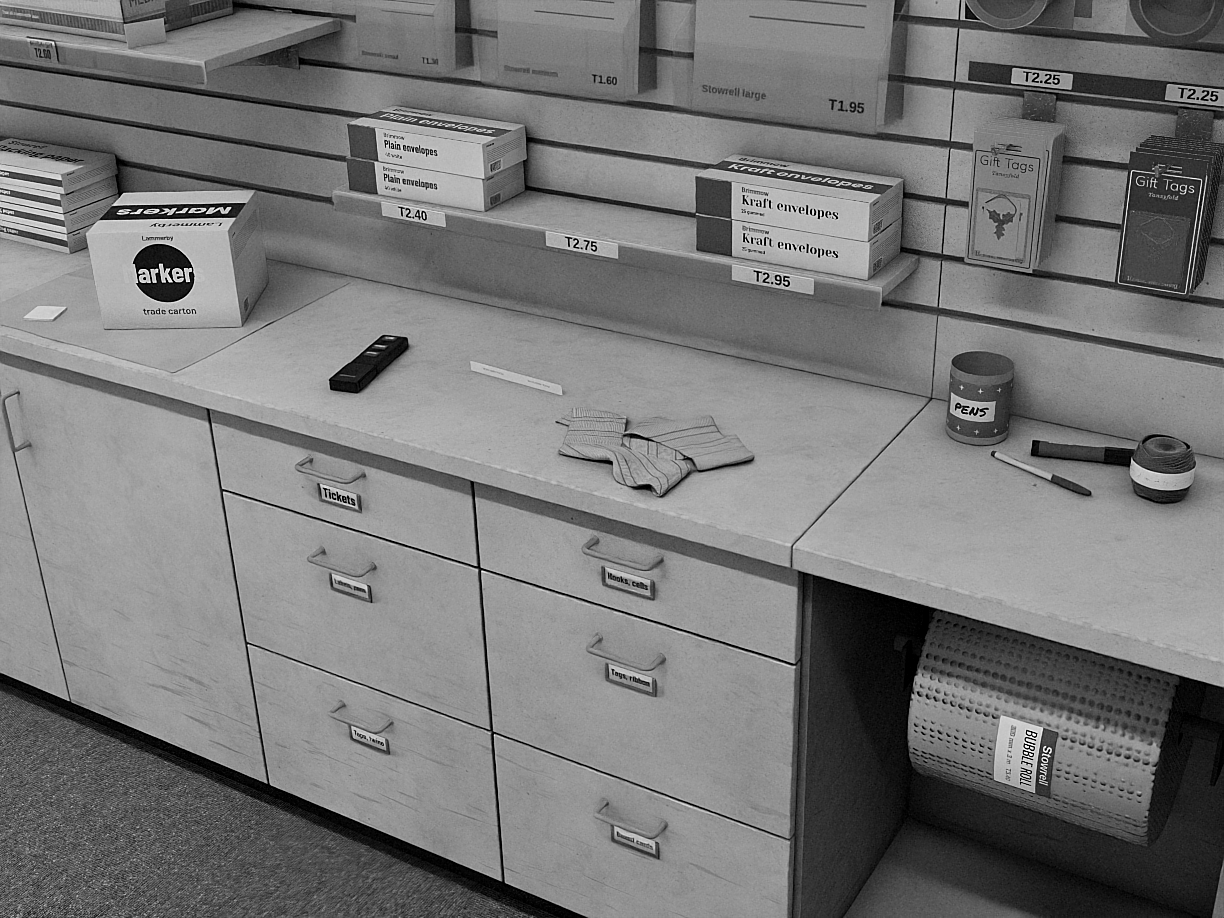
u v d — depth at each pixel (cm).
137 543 257.9
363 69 248.7
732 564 194.0
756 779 207.0
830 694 206.2
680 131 222.0
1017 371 210.2
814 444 207.4
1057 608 171.4
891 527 187.8
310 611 241.5
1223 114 184.3
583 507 199.5
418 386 227.2
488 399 222.6
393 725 242.4
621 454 202.4
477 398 223.0
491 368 228.9
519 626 218.5
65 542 268.8
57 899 258.8
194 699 268.0
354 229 262.3
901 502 193.1
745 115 216.9
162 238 241.7
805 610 193.5
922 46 198.7
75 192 279.3
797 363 227.8
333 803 259.2
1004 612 173.3
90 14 236.0
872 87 198.2
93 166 280.6
